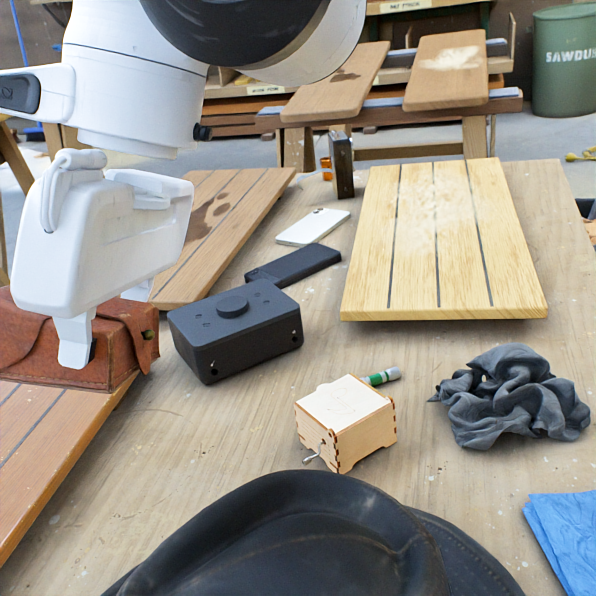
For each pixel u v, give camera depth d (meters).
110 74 0.382
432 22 4.417
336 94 2.019
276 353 0.778
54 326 0.431
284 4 0.286
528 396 0.635
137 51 0.381
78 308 0.365
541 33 3.940
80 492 0.630
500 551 0.516
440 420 0.654
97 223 0.366
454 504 0.560
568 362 0.714
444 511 0.555
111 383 0.438
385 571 0.381
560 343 0.746
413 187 1.141
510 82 4.493
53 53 5.111
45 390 0.721
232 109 4.541
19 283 0.355
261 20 0.289
